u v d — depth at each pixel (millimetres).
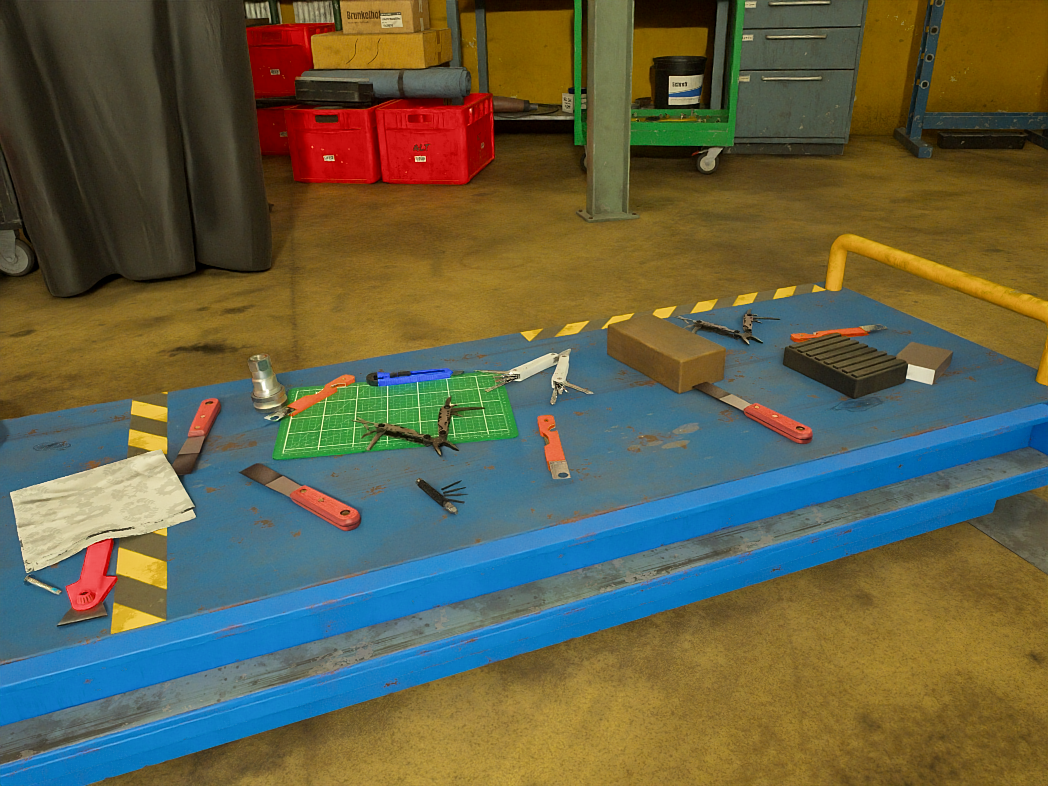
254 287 2435
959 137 4079
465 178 3625
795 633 1086
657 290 2320
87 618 886
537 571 1050
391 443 1215
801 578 1185
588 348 1526
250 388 1408
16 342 2088
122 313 2262
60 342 2081
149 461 1175
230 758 930
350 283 2446
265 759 928
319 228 3031
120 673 891
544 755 923
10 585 947
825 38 3803
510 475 1134
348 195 3516
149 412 1335
